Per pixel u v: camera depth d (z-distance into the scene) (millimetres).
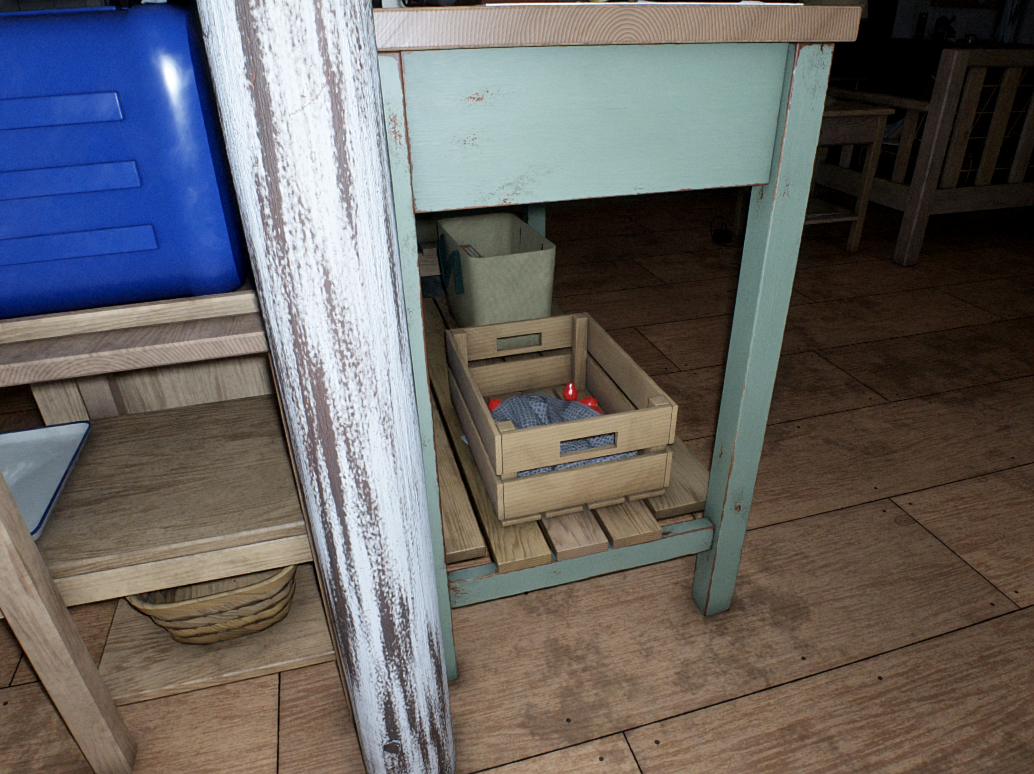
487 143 679
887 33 4820
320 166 467
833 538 1282
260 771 896
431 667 760
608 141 712
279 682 1025
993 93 2501
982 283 2483
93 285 671
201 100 628
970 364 1906
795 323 2179
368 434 577
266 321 549
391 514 627
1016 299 2340
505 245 1746
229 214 693
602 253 2851
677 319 2222
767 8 667
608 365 1219
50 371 618
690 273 2615
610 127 705
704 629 1098
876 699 973
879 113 2524
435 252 1861
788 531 1303
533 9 610
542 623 1117
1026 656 1028
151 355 638
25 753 914
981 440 1563
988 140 2517
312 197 474
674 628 1102
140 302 738
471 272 1416
